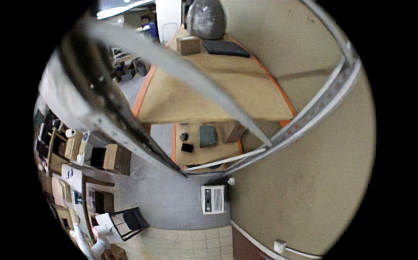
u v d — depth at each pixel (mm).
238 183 1058
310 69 223
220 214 1259
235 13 598
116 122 158
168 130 1841
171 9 1260
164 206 1259
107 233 365
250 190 784
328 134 196
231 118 294
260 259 329
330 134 186
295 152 369
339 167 130
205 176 1527
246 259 506
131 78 2541
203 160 847
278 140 494
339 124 144
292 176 370
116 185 1280
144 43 72
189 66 111
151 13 2127
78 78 53
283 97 368
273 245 308
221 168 1404
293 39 233
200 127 872
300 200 281
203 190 982
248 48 635
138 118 272
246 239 671
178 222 1160
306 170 292
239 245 778
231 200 1261
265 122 609
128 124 258
